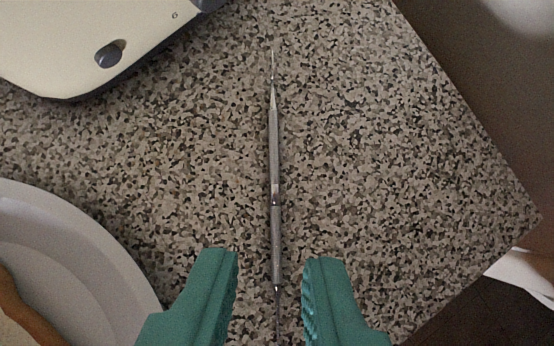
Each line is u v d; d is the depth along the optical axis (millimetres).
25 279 176
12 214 168
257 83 196
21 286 175
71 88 161
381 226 196
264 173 192
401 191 198
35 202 165
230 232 188
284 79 197
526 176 254
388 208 197
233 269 90
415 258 196
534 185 252
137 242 184
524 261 328
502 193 204
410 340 1102
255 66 197
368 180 197
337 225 193
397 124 201
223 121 193
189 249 186
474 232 200
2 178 164
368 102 201
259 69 197
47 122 184
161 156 188
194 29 195
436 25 242
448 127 204
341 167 196
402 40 206
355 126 199
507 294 1143
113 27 141
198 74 194
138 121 189
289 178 193
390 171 198
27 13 106
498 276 387
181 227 186
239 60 196
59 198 166
